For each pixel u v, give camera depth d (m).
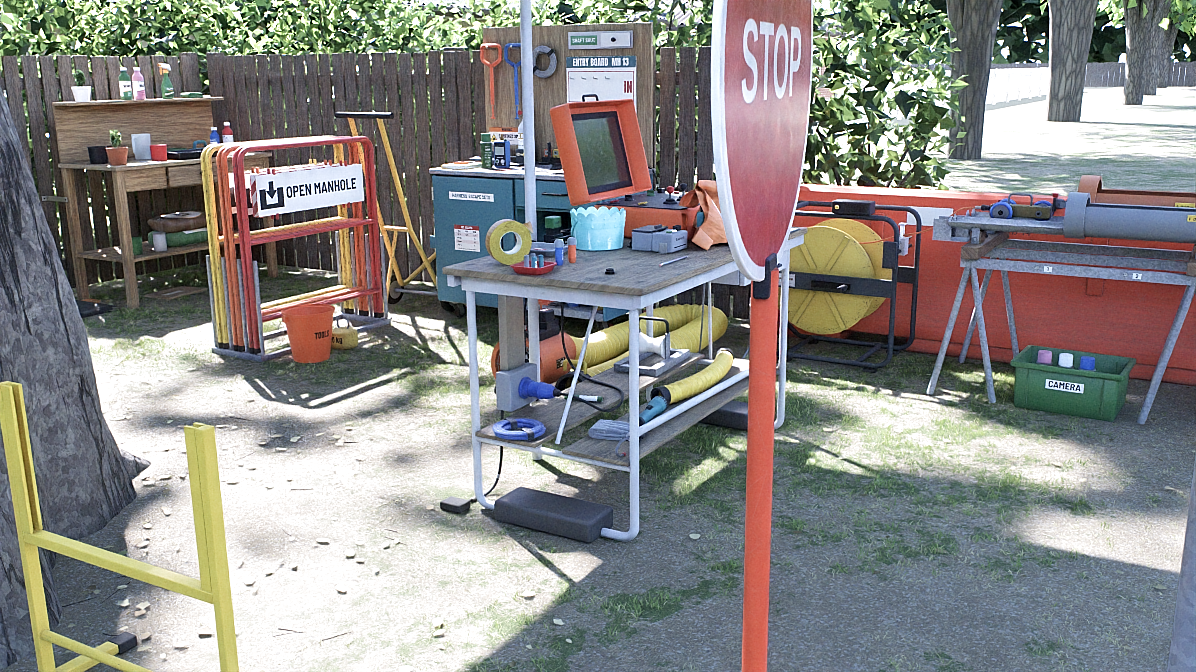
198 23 8.869
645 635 2.704
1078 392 4.310
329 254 7.387
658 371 4.026
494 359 4.629
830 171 7.010
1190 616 0.947
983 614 2.790
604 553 3.163
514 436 3.328
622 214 3.571
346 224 5.742
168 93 7.031
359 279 6.079
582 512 3.271
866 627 2.731
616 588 2.949
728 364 4.002
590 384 3.925
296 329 5.192
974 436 4.105
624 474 3.770
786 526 3.335
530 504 3.335
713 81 0.908
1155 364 4.788
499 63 6.163
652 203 3.830
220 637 2.112
